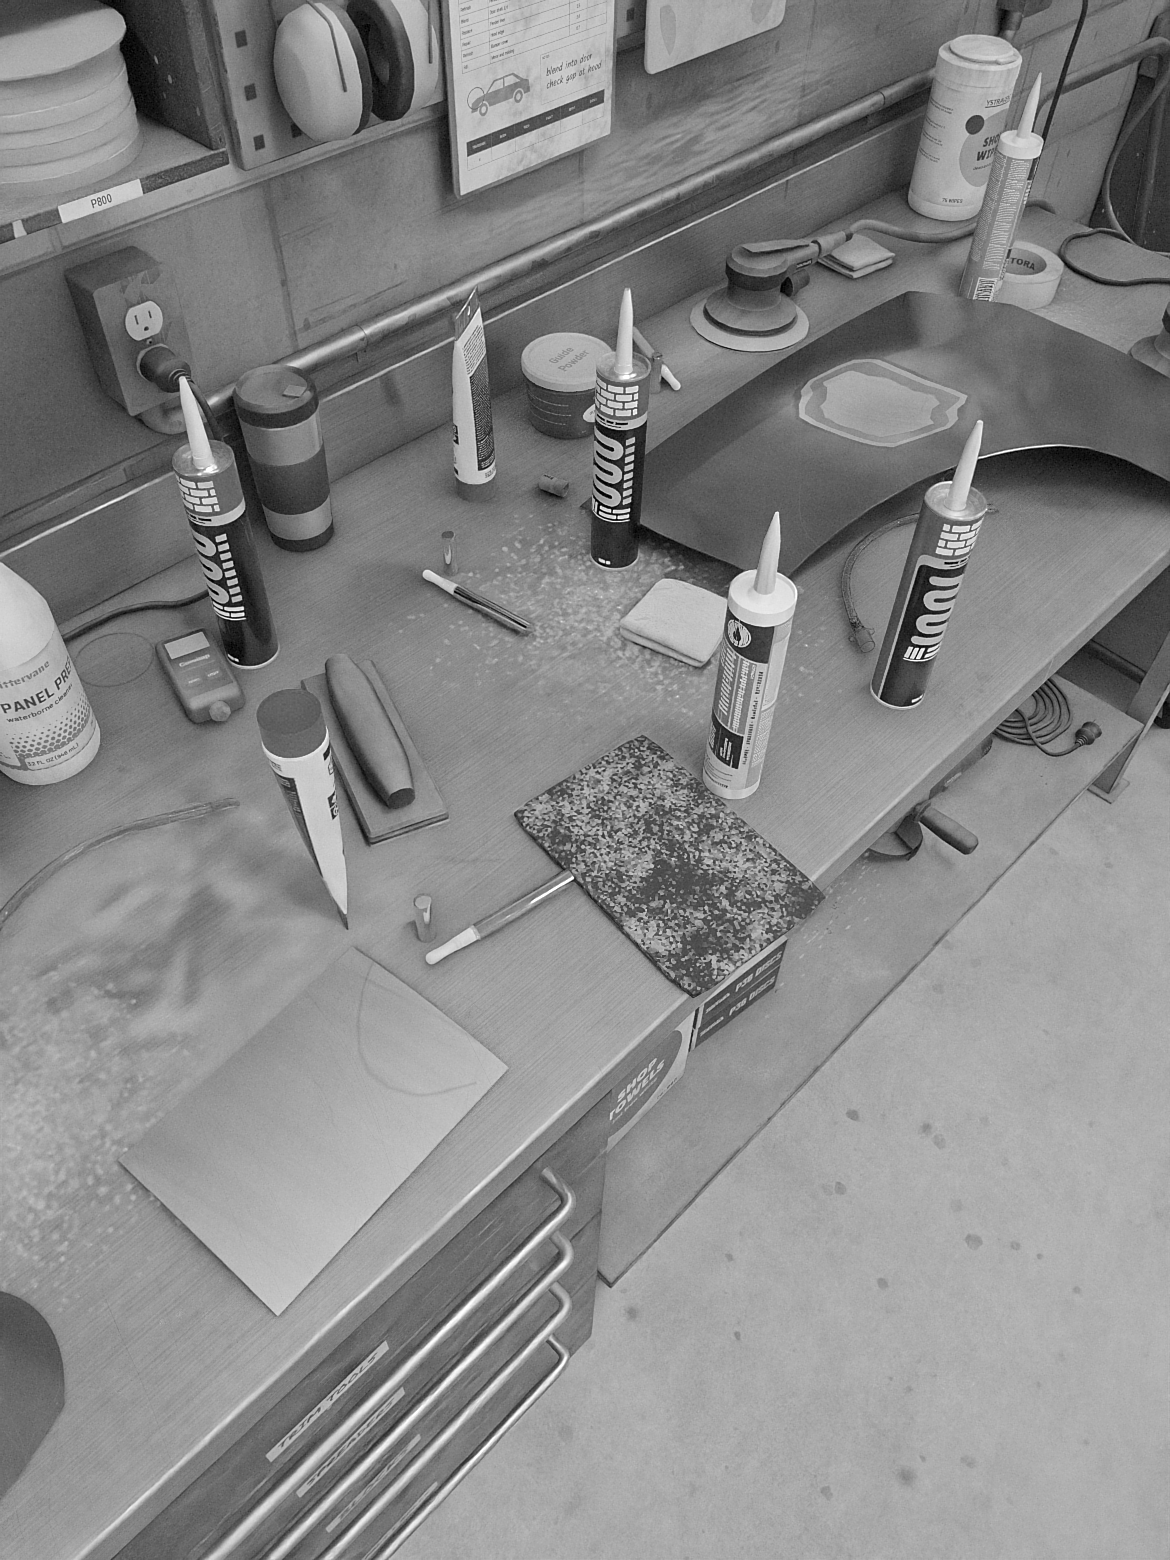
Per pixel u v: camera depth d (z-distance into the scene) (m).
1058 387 1.359
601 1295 1.644
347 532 1.269
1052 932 2.039
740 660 0.923
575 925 0.959
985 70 1.599
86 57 0.755
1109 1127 1.815
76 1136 0.839
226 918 0.957
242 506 1.019
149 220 1.032
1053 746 2.041
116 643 1.155
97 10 0.808
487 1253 0.984
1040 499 1.330
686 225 1.516
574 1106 0.867
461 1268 0.956
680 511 1.247
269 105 1.029
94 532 1.140
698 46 1.306
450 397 1.381
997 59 1.601
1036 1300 1.651
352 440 1.310
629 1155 1.565
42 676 0.964
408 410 1.345
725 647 0.930
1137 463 1.289
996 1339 1.618
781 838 1.019
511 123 1.214
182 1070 0.872
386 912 0.963
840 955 1.766
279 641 1.161
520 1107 0.859
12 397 1.032
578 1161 1.026
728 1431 1.540
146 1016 0.900
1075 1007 1.946
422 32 1.005
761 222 1.621
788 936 1.786
